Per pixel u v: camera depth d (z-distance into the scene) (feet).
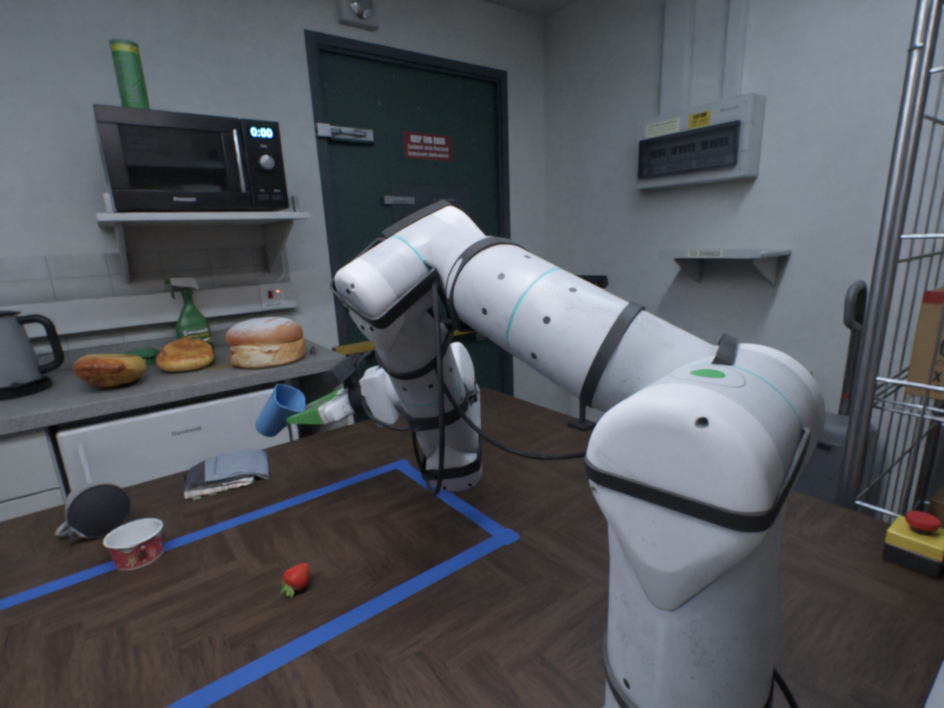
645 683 1.200
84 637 2.329
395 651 2.171
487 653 2.139
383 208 7.058
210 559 2.872
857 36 4.908
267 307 6.086
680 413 0.966
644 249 7.283
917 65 2.624
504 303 1.578
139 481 4.305
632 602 1.189
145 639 2.300
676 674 1.137
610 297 1.487
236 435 4.723
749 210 6.013
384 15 6.481
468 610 2.391
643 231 7.242
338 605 2.462
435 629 2.283
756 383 1.118
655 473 1.021
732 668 1.100
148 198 4.350
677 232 6.817
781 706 1.846
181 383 4.421
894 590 2.397
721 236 6.342
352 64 6.444
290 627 2.334
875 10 4.766
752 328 6.237
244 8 5.539
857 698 1.864
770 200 5.807
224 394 4.789
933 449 4.803
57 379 4.761
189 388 4.368
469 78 7.512
